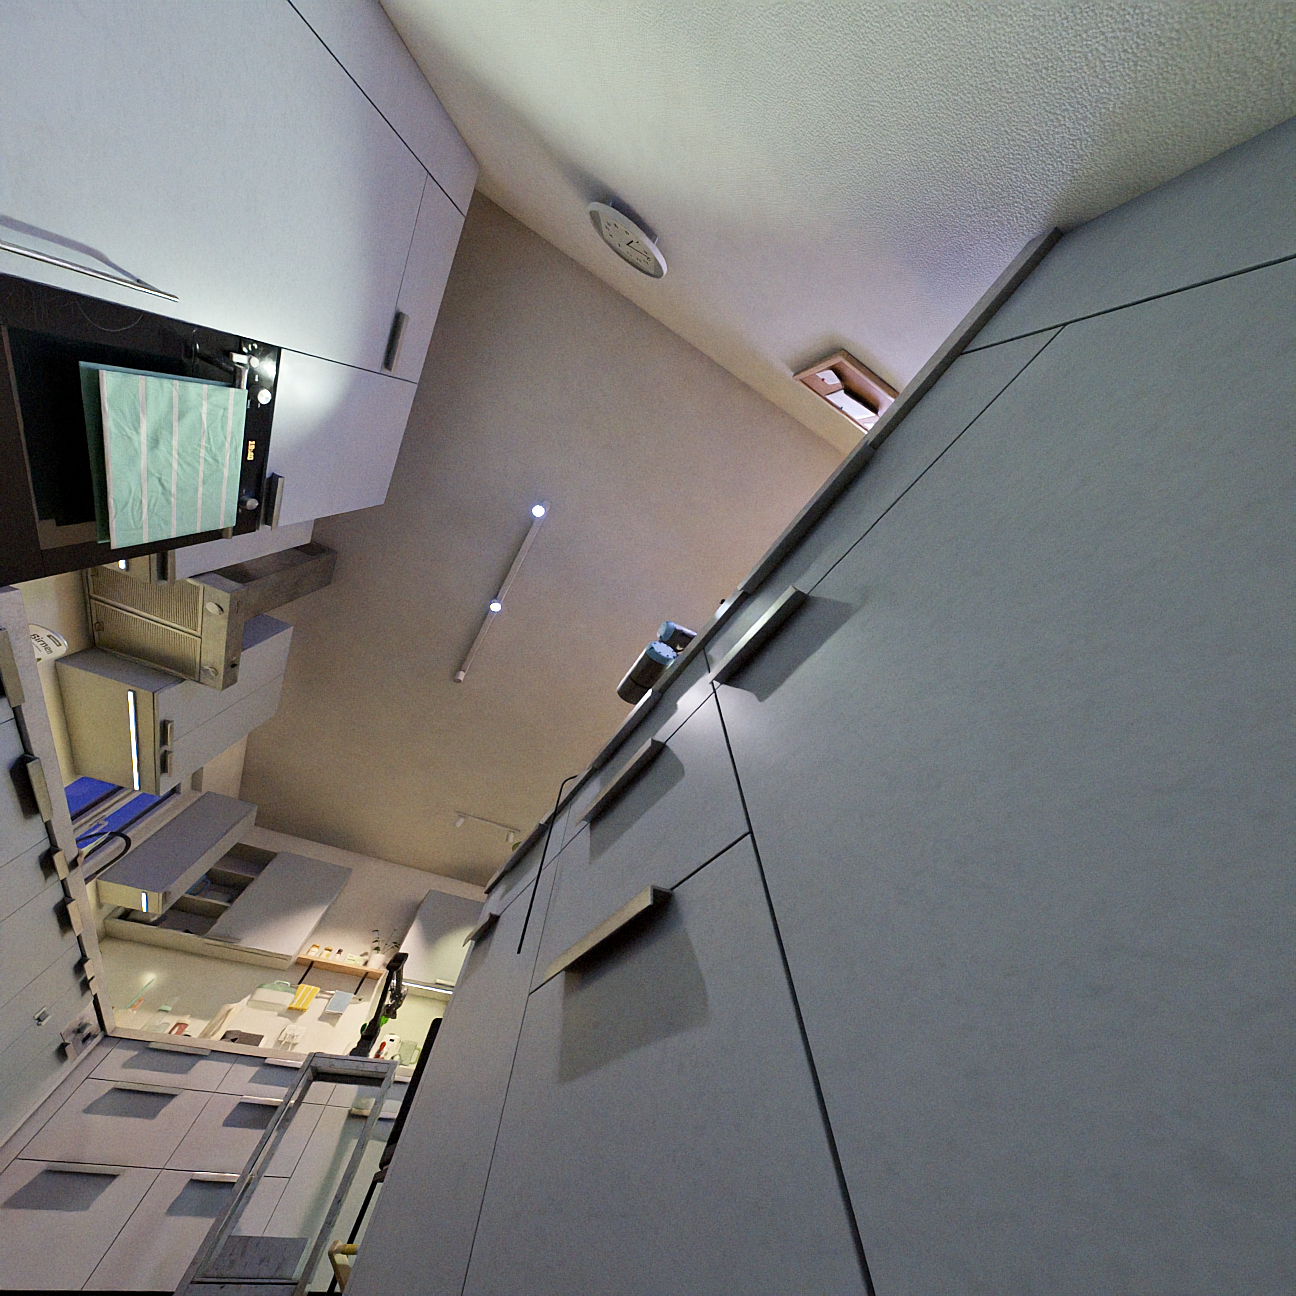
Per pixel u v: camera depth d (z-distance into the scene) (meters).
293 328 1.010
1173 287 0.316
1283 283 0.252
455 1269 0.463
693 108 0.611
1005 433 0.390
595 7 0.550
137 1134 2.025
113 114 0.588
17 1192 1.790
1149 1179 0.145
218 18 0.629
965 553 0.358
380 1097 2.111
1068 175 0.419
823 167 0.576
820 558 0.573
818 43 0.438
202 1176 2.007
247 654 1.983
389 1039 2.889
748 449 1.978
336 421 1.312
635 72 0.611
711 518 2.162
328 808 3.574
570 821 0.952
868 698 0.369
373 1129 2.233
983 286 0.606
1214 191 0.328
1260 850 0.159
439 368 1.814
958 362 0.524
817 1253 0.210
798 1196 0.229
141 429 0.775
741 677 0.594
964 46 0.373
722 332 1.409
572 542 2.241
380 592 2.421
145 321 0.745
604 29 0.574
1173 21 0.296
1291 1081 0.133
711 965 0.367
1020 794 0.235
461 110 1.024
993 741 0.262
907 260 0.644
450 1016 0.983
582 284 1.654
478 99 0.931
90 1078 2.090
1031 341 0.425
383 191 1.032
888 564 0.440
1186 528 0.232
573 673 2.734
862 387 1.142
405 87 0.942
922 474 0.471
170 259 0.730
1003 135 0.419
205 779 2.889
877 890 0.276
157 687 1.624
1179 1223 0.137
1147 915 0.175
